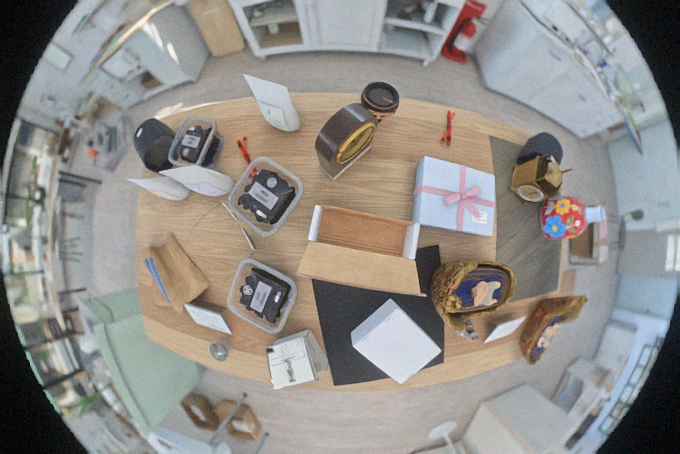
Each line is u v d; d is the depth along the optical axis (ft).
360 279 0.930
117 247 3.851
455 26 3.265
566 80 2.090
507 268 1.066
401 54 3.778
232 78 4.119
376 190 1.308
